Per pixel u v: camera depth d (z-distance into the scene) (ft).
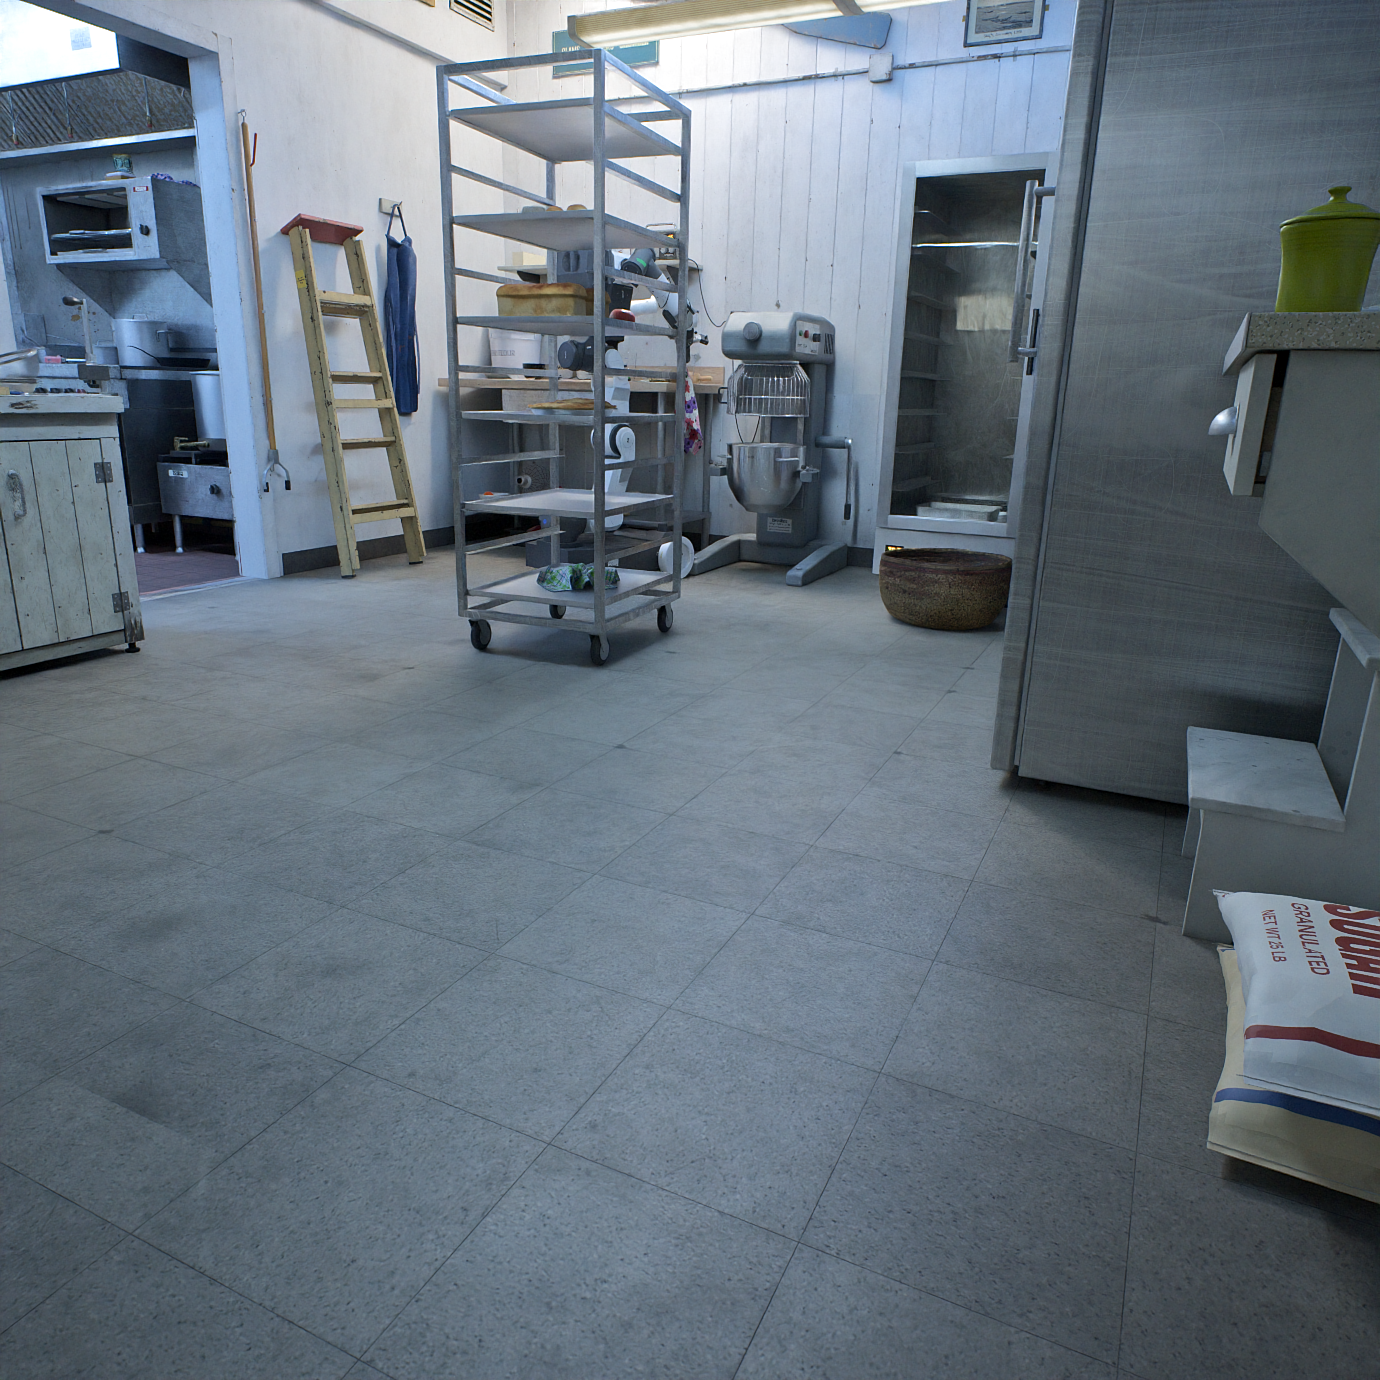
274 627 11.802
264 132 13.620
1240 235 5.992
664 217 17.034
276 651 10.750
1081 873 6.133
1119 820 6.926
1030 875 6.091
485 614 10.632
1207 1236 3.476
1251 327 3.147
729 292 16.855
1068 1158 3.819
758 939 5.301
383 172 15.619
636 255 13.687
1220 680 6.620
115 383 15.656
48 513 9.534
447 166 9.536
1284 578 6.320
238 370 13.966
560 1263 3.305
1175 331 6.256
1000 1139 3.908
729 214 16.539
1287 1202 3.633
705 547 17.904
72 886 5.677
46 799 6.839
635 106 16.792
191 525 19.170
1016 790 7.415
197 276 16.746
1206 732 6.189
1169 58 5.936
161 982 4.793
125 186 16.040
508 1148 3.800
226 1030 4.451
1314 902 4.489
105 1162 3.684
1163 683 6.777
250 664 10.231
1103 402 6.527
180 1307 3.115
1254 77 5.783
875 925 5.470
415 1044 4.387
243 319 13.705
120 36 12.688
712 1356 2.999
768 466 15.131
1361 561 3.218
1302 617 6.328
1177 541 6.533
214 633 11.453
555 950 5.150
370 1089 4.100
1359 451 3.150
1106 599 6.807
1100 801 7.248
